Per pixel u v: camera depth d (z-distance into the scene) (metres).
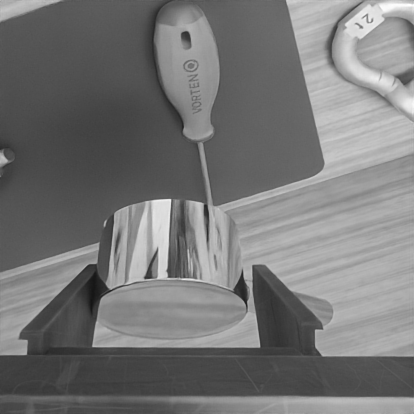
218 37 0.299
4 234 0.373
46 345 0.106
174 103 0.294
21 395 0.077
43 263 0.403
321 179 0.390
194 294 0.151
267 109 0.337
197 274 0.147
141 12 0.283
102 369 0.088
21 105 0.308
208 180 0.346
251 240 0.368
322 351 0.292
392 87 0.318
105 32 0.287
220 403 0.077
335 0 0.299
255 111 0.337
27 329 0.104
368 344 0.288
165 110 0.326
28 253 0.389
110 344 0.335
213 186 0.374
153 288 0.148
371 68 0.317
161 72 0.280
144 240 0.155
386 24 0.314
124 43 0.293
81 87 0.307
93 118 0.322
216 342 0.315
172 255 0.150
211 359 0.093
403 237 0.335
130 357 0.094
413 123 0.368
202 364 0.090
